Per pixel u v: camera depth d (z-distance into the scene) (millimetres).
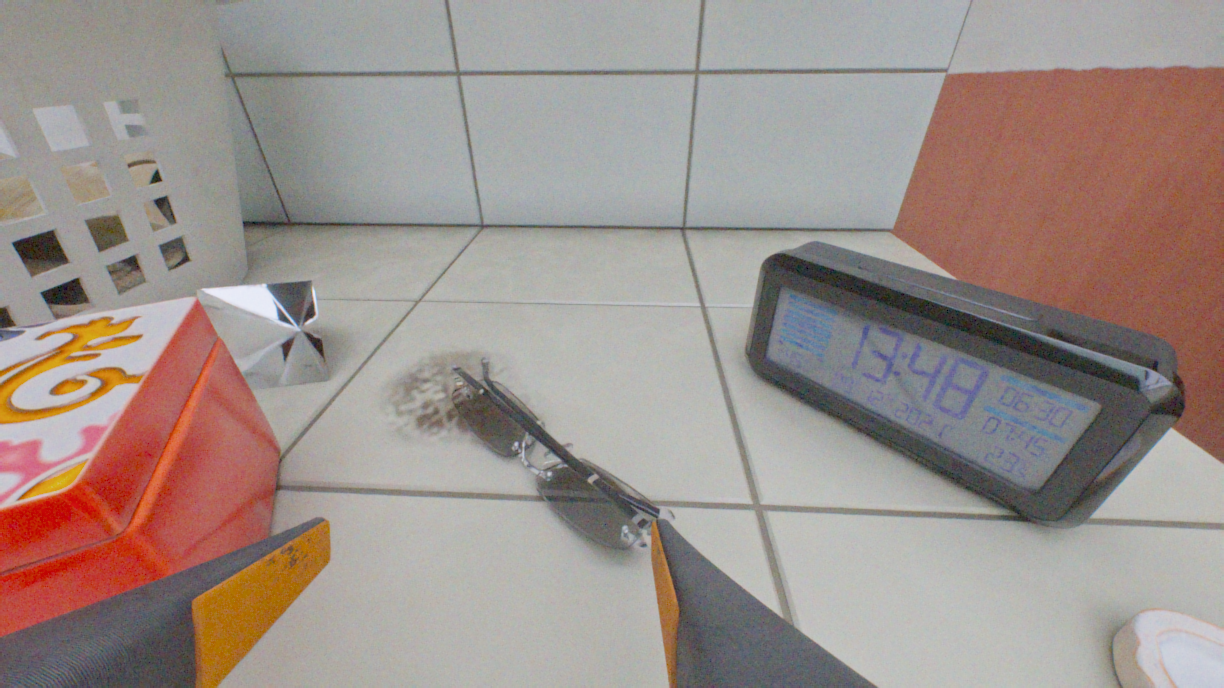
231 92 436
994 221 468
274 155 466
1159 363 142
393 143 453
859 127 423
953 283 196
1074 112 413
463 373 231
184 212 306
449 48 407
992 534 176
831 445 217
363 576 163
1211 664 133
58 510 96
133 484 112
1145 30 378
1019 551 170
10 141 213
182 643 79
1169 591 157
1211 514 183
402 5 392
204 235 324
